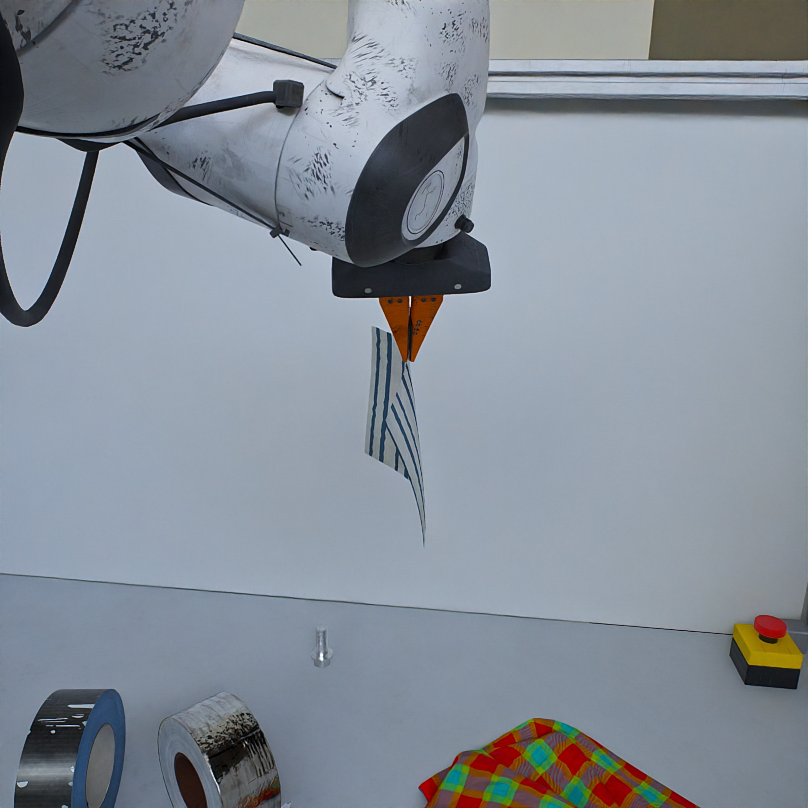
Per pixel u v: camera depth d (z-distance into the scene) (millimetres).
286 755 835
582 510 1067
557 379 1019
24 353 1103
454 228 515
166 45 183
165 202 1016
